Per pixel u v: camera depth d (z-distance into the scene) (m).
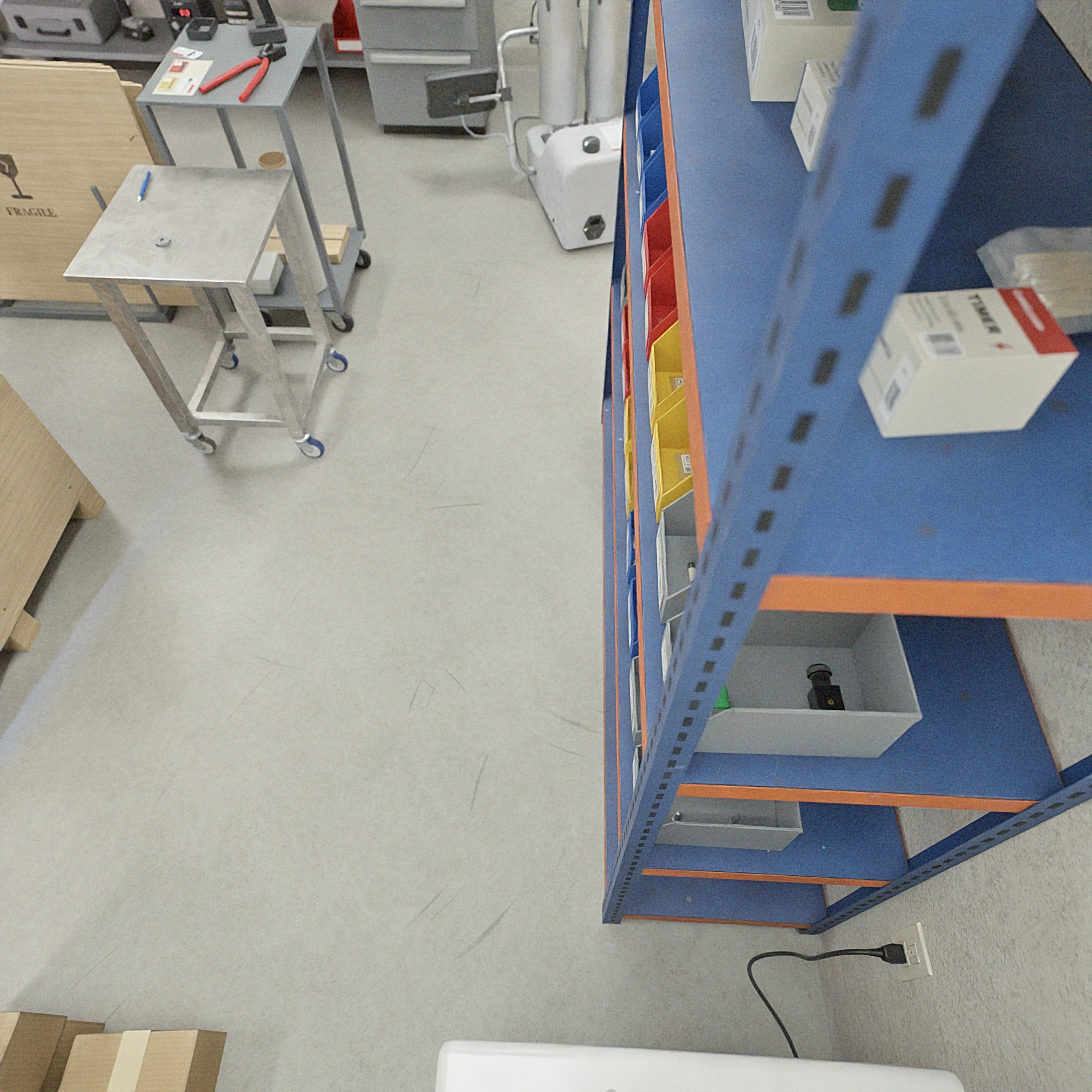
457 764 1.829
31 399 2.559
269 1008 1.550
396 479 2.348
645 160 1.572
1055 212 0.701
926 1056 1.151
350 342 2.718
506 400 2.544
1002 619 0.953
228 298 2.598
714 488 0.521
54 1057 1.397
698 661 0.578
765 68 0.802
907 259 0.289
